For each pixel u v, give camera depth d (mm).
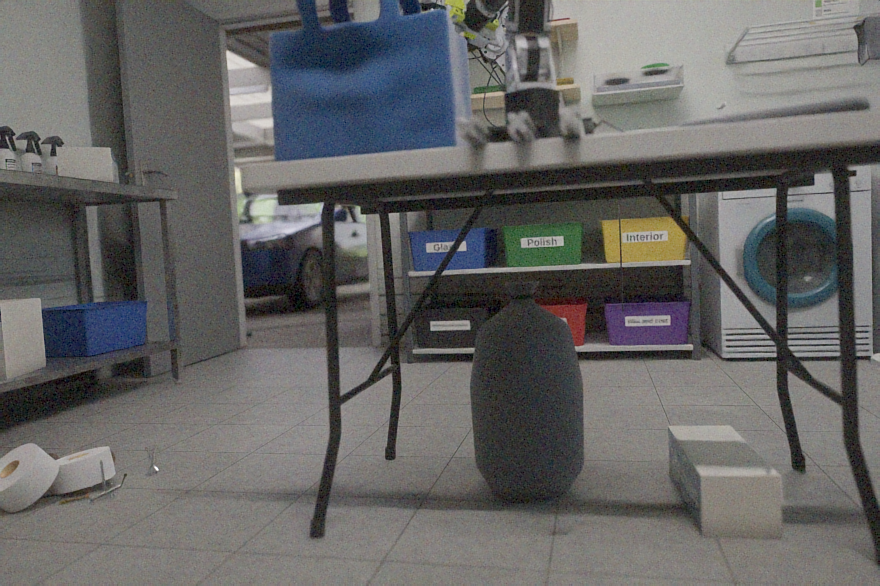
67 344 2712
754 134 1048
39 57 3017
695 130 1067
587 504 1426
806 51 3341
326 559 1230
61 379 3059
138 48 3285
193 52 3772
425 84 1214
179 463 1864
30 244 2932
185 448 2012
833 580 1066
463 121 1062
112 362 2657
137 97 3263
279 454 1902
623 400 2337
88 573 1222
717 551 1184
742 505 1225
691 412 2131
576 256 3131
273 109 1287
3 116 2821
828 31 3110
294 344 4285
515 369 1404
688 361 3009
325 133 1262
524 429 1401
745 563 1135
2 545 1366
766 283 2857
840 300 1126
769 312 2893
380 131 1235
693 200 2972
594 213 3642
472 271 3222
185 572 1206
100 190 2585
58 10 3135
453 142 1216
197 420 2360
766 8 3381
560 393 1407
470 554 1220
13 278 2840
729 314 2930
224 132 4079
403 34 1210
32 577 1217
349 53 1236
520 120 1040
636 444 1826
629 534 1270
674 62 3497
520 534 1294
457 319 3271
